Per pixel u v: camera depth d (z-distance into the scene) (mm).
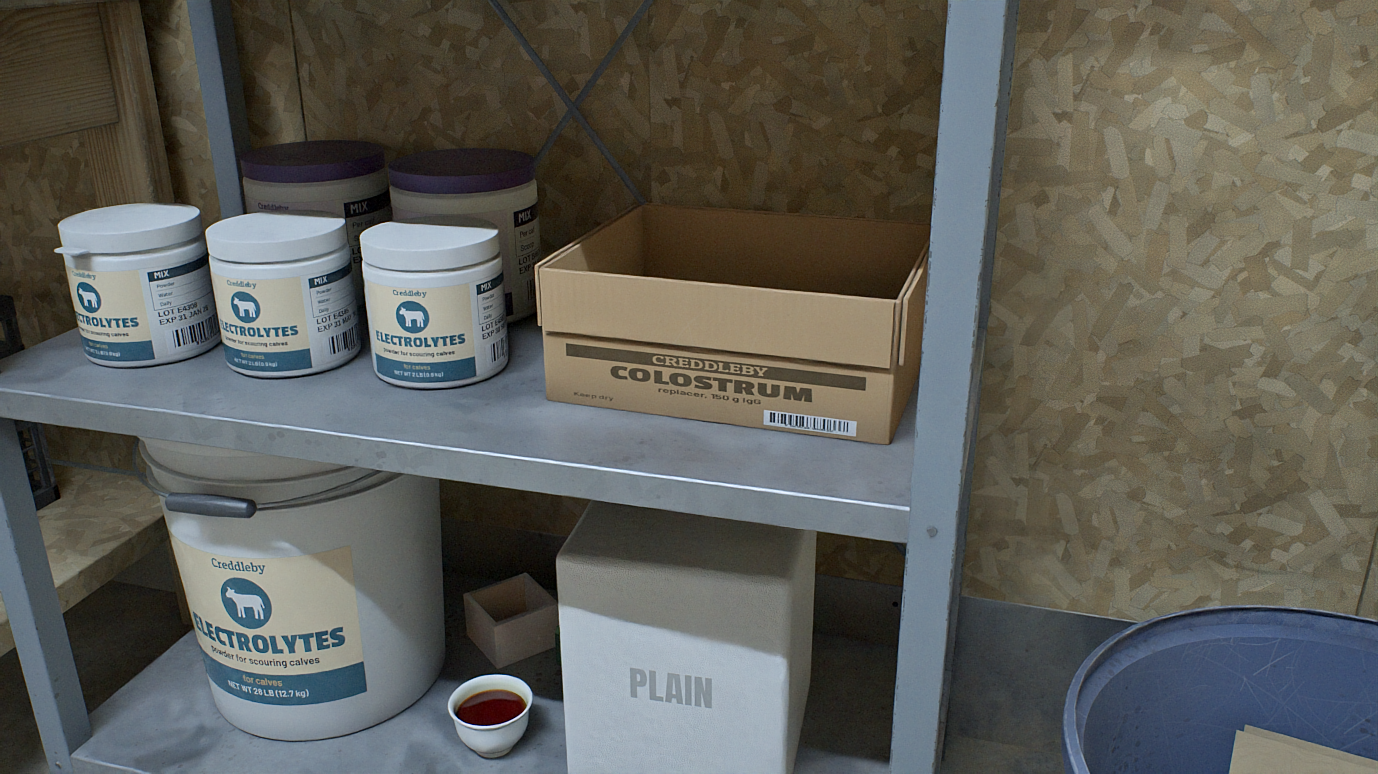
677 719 1068
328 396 995
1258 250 1096
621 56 1211
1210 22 1037
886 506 802
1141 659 1118
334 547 1114
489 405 973
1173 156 1087
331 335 1040
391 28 1277
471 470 896
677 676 1049
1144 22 1053
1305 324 1107
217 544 1101
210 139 1337
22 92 1208
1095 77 1082
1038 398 1213
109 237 1012
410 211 1118
